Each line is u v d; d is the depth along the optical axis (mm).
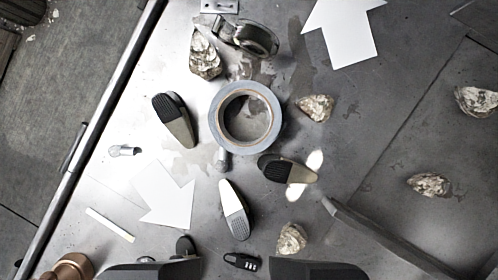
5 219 1435
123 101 361
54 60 1292
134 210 381
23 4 1154
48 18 1268
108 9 1236
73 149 401
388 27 319
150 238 385
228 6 328
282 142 349
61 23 1265
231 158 358
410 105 329
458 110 339
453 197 354
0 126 1365
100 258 396
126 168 374
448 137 345
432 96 340
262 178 358
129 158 371
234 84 300
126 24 1238
